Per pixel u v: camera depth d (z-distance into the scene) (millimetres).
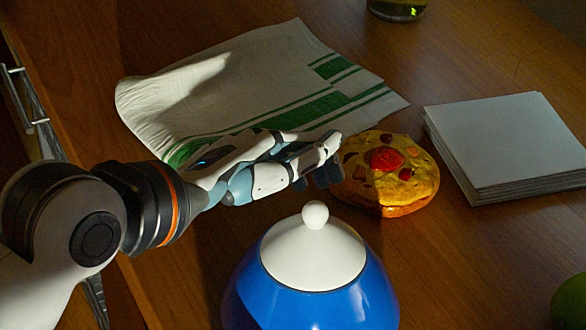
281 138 656
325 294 603
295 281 604
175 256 735
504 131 839
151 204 561
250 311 624
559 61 973
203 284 712
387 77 943
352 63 955
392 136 822
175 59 962
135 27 1011
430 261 736
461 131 838
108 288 1153
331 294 604
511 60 973
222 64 903
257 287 621
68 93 909
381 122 882
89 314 1699
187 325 679
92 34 997
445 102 910
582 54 985
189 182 609
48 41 984
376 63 963
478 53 983
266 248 625
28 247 522
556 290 674
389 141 818
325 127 864
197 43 987
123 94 859
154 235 576
